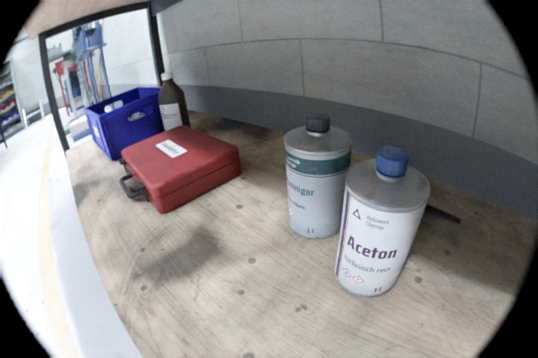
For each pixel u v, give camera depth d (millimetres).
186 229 455
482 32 304
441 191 463
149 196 509
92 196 583
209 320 291
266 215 473
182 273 365
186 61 1123
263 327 279
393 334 236
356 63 581
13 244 669
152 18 1062
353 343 240
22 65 3385
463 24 331
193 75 1130
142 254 401
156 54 1166
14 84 3216
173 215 494
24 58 3357
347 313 280
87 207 539
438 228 376
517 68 271
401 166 229
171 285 344
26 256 620
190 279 354
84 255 661
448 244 339
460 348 179
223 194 544
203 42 971
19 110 3529
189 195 522
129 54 1665
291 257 379
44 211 893
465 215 386
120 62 1908
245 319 291
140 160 574
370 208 232
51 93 819
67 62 2293
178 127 749
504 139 364
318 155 331
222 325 284
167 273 365
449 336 203
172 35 1116
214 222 468
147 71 1513
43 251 658
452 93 432
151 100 792
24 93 3710
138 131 795
